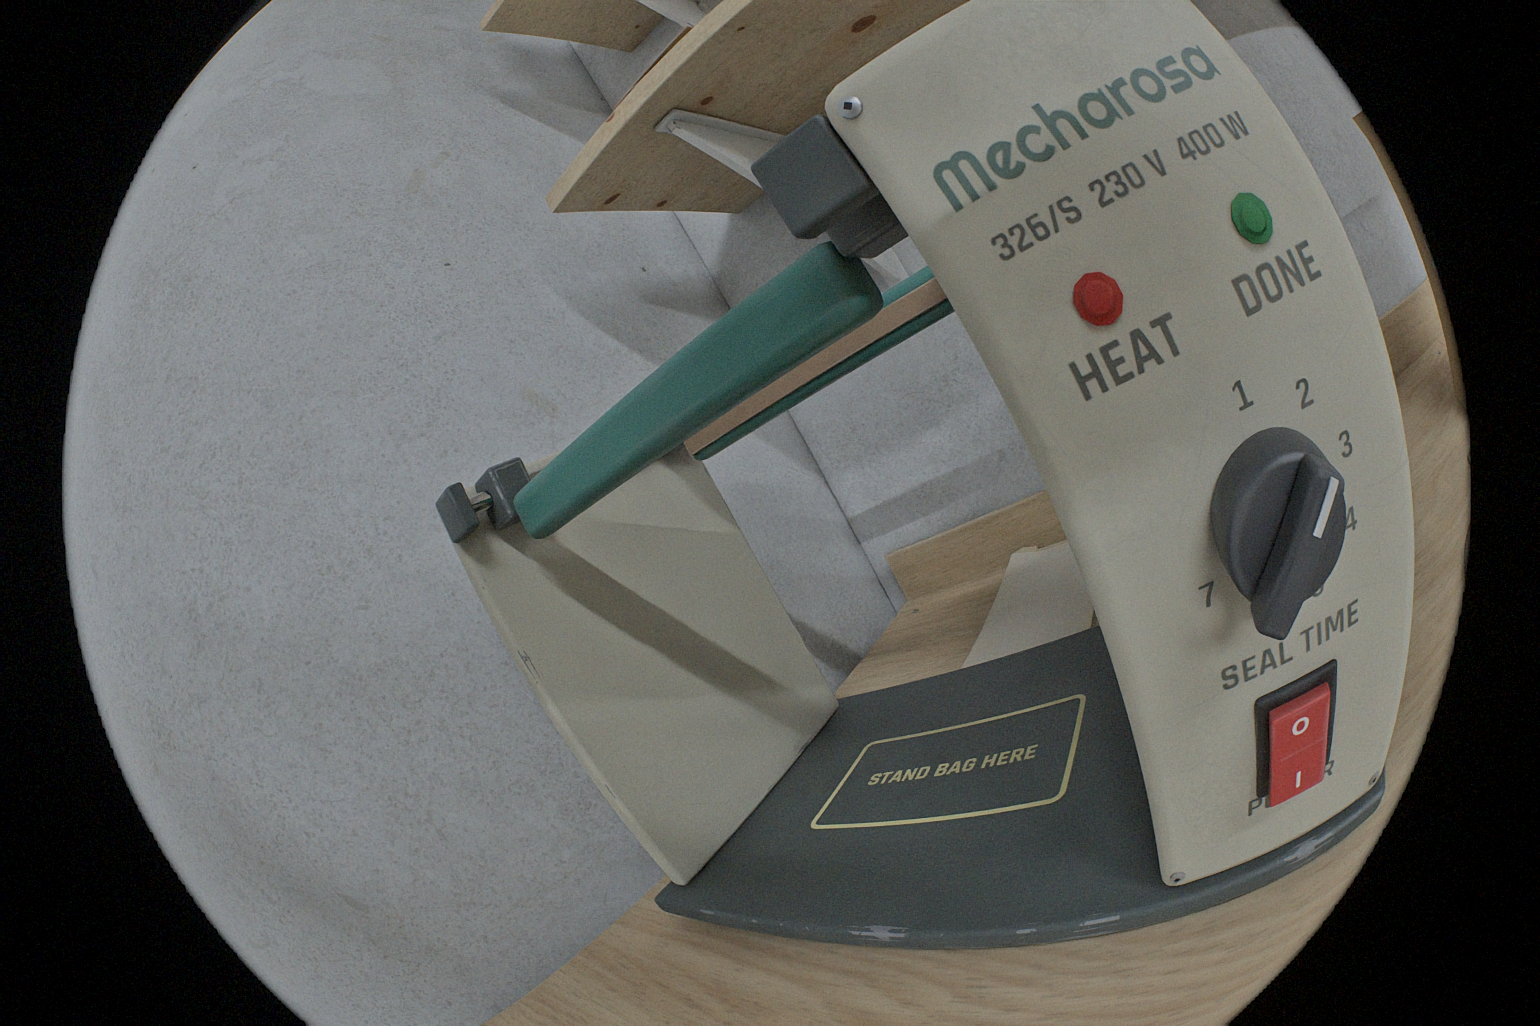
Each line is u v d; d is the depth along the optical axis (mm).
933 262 114
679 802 308
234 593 237
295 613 269
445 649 341
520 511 275
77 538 102
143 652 156
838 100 110
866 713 406
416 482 366
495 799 321
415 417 380
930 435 614
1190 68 65
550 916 303
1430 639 84
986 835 216
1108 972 118
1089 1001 109
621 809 282
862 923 199
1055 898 155
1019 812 218
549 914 304
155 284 199
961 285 112
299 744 238
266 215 301
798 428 701
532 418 457
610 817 374
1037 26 80
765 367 181
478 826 303
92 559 122
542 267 516
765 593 429
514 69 578
